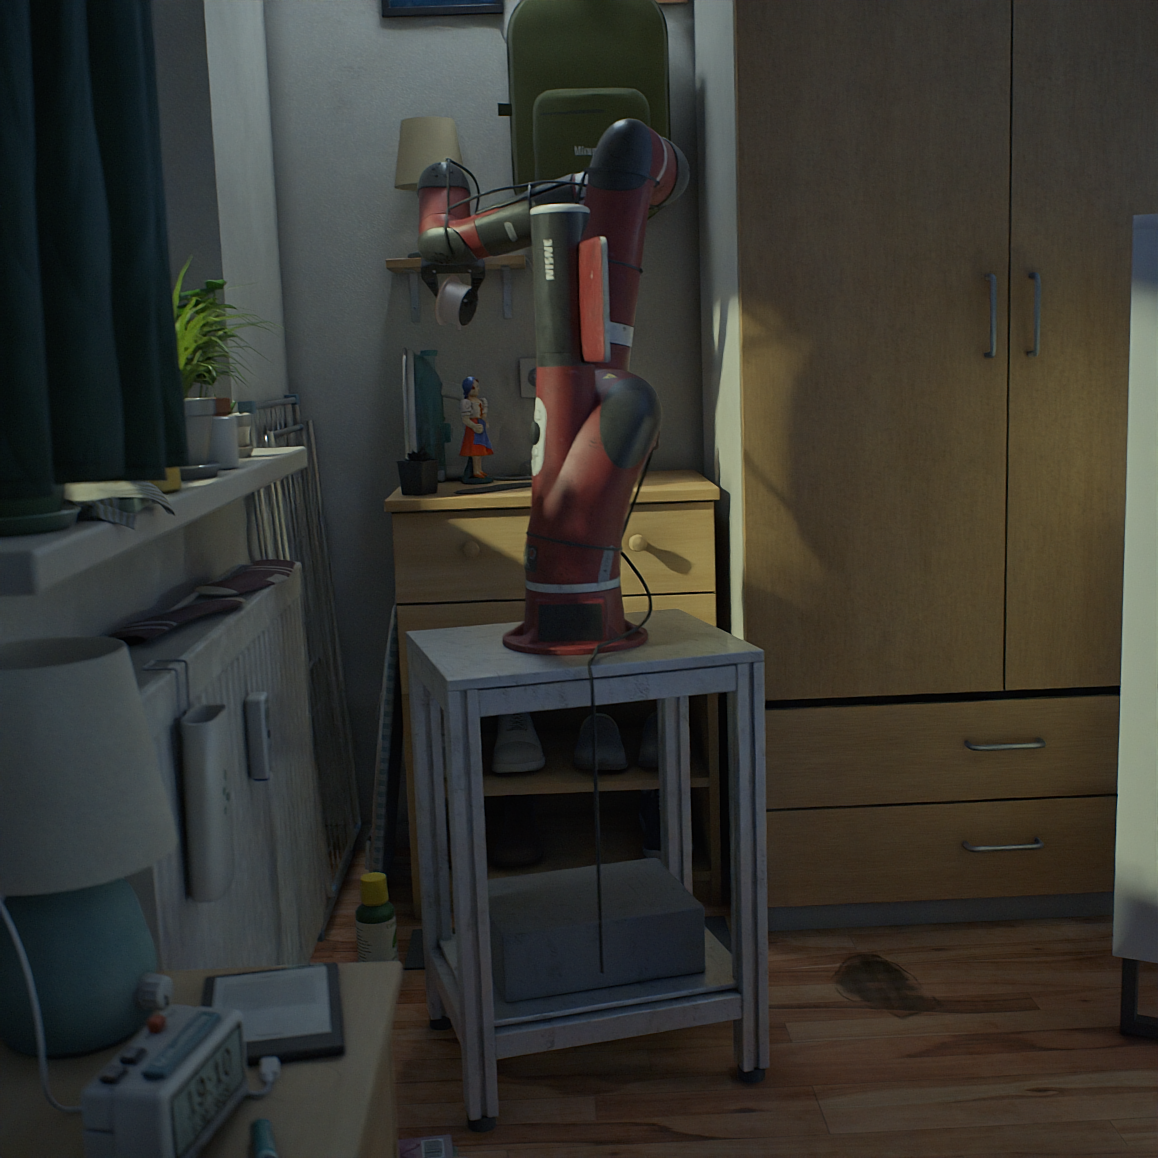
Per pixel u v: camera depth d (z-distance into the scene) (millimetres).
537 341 1954
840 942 2493
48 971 1048
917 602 2413
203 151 2308
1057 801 2480
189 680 1504
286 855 1999
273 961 1883
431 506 2513
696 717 2836
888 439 2366
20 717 1008
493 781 2664
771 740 2447
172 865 1408
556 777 2675
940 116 2284
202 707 1497
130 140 984
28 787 1008
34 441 872
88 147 930
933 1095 1973
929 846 2486
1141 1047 2083
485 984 1888
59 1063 1058
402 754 3038
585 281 1892
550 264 1914
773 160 2288
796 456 2367
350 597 2980
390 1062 1216
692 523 2543
